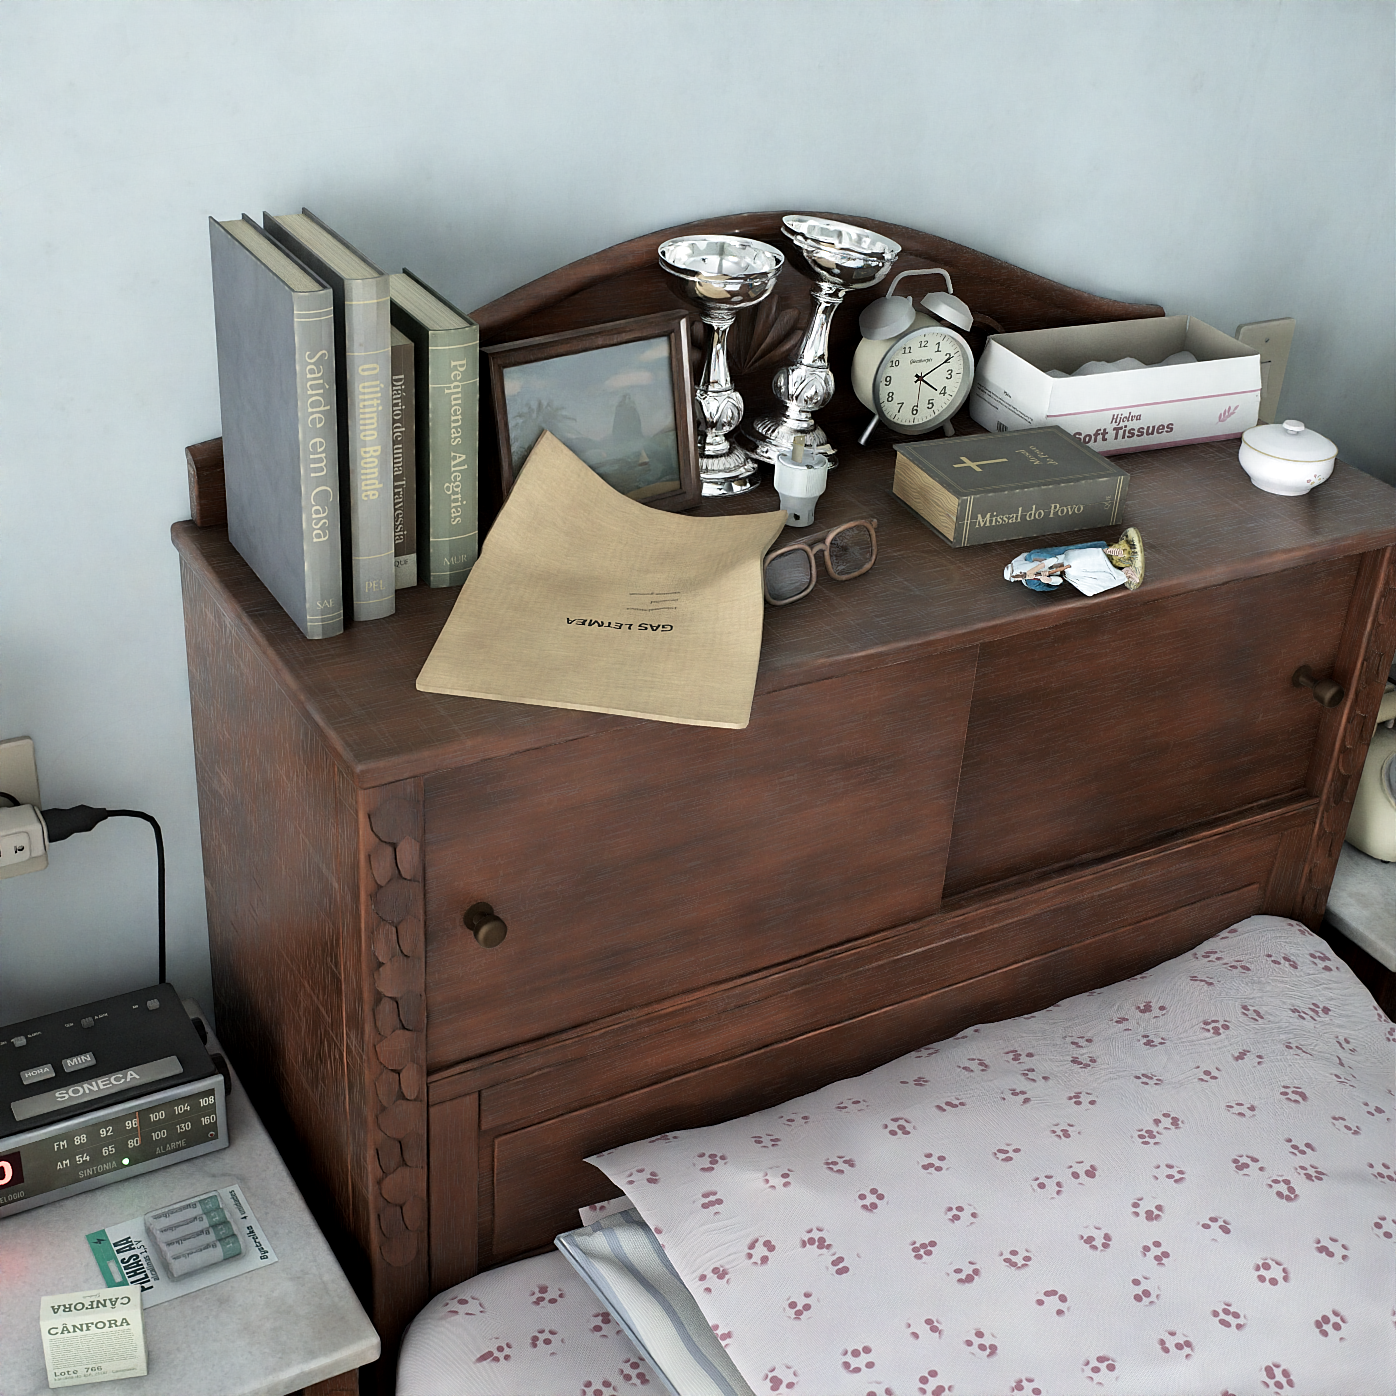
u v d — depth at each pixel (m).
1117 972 1.721
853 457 1.652
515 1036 1.393
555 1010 1.401
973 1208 1.404
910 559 1.489
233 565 1.409
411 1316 1.462
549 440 1.442
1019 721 1.532
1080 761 1.593
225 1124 1.479
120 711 1.526
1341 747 1.728
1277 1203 1.407
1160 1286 1.342
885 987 1.566
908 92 1.627
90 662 1.493
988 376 1.708
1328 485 1.665
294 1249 1.411
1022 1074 1.540
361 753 1.204
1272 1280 1.349
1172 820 1.693
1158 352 1.809
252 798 1.439
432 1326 1.430
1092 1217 1.394
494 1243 1.476
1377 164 1.947
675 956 1.437
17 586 1.436
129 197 1.346
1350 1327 1.329
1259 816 1.721
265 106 1.364
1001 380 1.692
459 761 1.227
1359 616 1.672
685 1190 1.418
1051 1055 1.573
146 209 1.355
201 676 1.497
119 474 1.435
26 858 1.477
